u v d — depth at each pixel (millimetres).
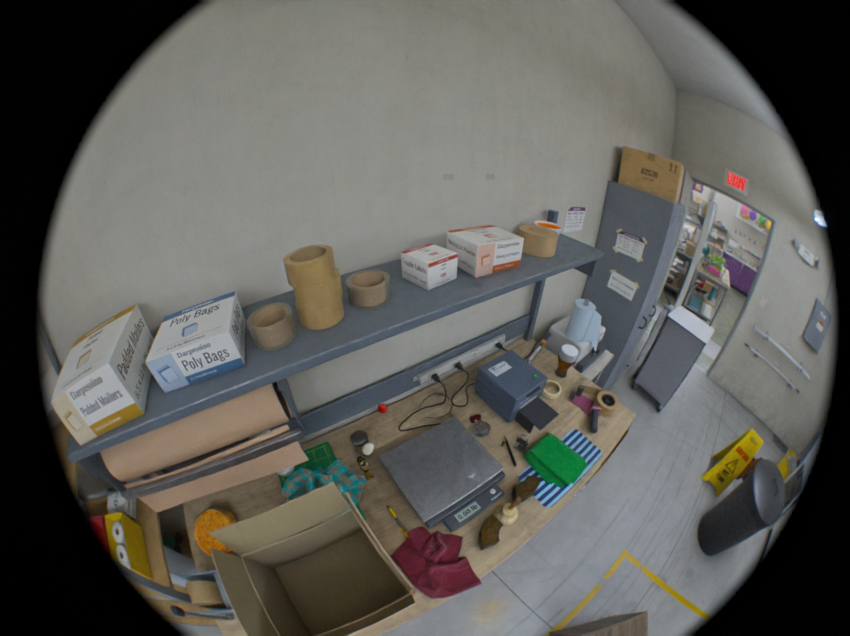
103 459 266
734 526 684
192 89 275
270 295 666
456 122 707
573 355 1196
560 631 663
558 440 966
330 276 507
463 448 934
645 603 754
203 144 374
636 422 2016
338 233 702
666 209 1122
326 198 632
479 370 1137
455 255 685
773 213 1134
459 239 741
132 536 298
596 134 1098
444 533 724
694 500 1270
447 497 781
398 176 712
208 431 464
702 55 572
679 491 1384
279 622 318
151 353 331
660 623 548
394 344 1029
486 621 916
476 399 1193
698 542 961
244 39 270
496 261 745
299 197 589
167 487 388
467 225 947
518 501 678
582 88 880
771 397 1510
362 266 797
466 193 873
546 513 761
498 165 882
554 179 1086
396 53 491
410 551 662
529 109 812
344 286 687
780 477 567
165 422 324
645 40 879
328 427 1036
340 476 868
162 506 407
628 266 1466
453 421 1031
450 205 863
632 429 1961
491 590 1085
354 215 702
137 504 451
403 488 803
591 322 1343
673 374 1892
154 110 236
